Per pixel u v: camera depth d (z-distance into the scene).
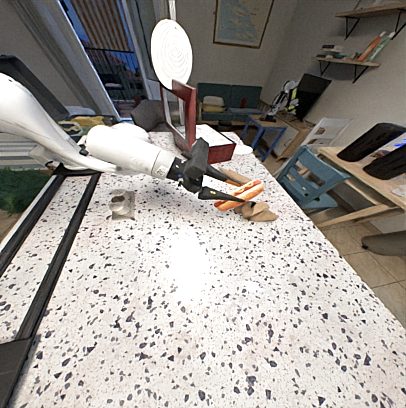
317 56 1.462
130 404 0.210
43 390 0.212
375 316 0.306
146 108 1.493
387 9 0.958
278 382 0.234
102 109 2.498
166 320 0.276
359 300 0.324
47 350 0.239
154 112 1.600
